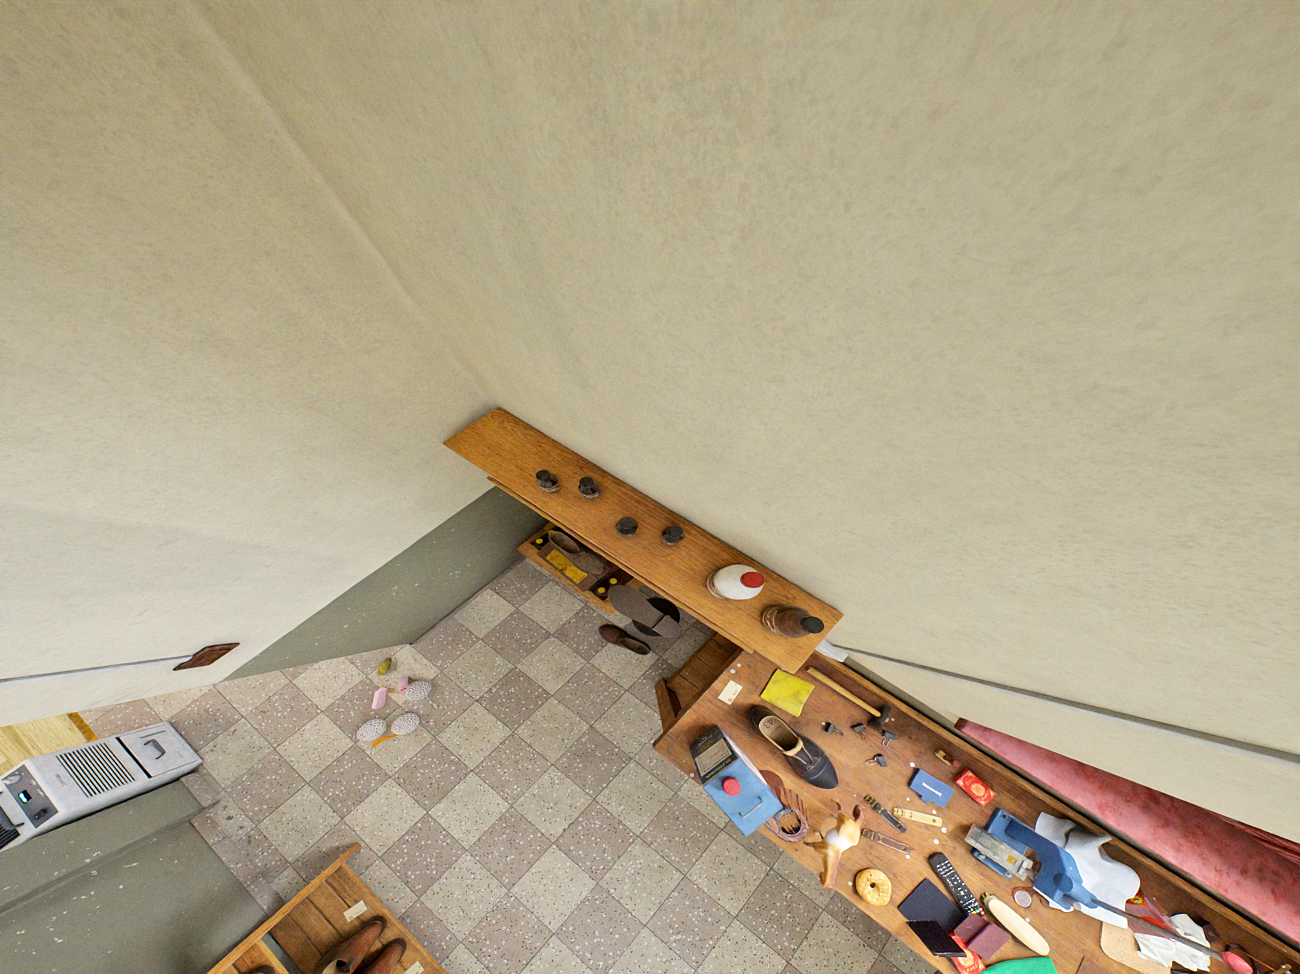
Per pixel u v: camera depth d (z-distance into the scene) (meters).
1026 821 1.116
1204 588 0.236
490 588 2.175
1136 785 0.884
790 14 0.135
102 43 0.307
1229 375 0.149
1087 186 0.129
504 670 2.002
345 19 0.244
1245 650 0.259
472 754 1.851
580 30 0.175
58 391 0.435
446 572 1.601
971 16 0.114
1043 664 0.448
